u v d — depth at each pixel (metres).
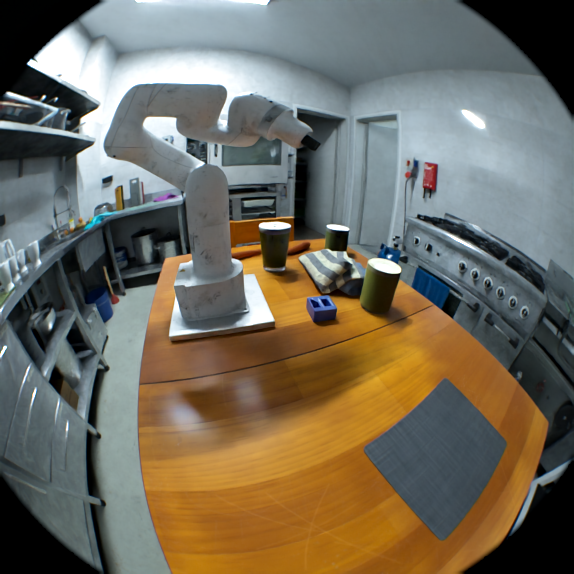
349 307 0.475
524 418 0.110
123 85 1.020
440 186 1.500
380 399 0.266
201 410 0.249
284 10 0.490
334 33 0.787
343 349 0.363
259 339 0.384
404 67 0.977
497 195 0.902
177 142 1.851
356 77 1.652
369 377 0.305
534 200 0.514
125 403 0.862
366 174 2.741
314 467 0.184
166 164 0.356
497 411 0.169
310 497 0.146
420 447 0.178
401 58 0.834
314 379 0.308
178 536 0.070
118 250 1.913
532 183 0.471
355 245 3.245
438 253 1.117
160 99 0.194
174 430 0.212
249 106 0.260
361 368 0.323
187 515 0.105
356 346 0.369
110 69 0.670
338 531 0.096
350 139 2.520
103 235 1.913
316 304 0.444
